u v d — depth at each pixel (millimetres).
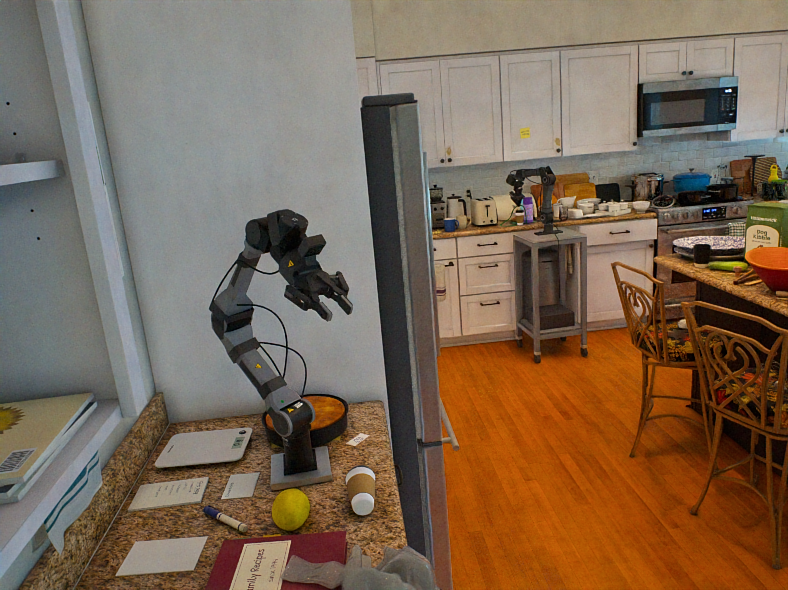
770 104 4769
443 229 4659
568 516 2640
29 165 603
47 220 691
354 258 1695
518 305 4562
